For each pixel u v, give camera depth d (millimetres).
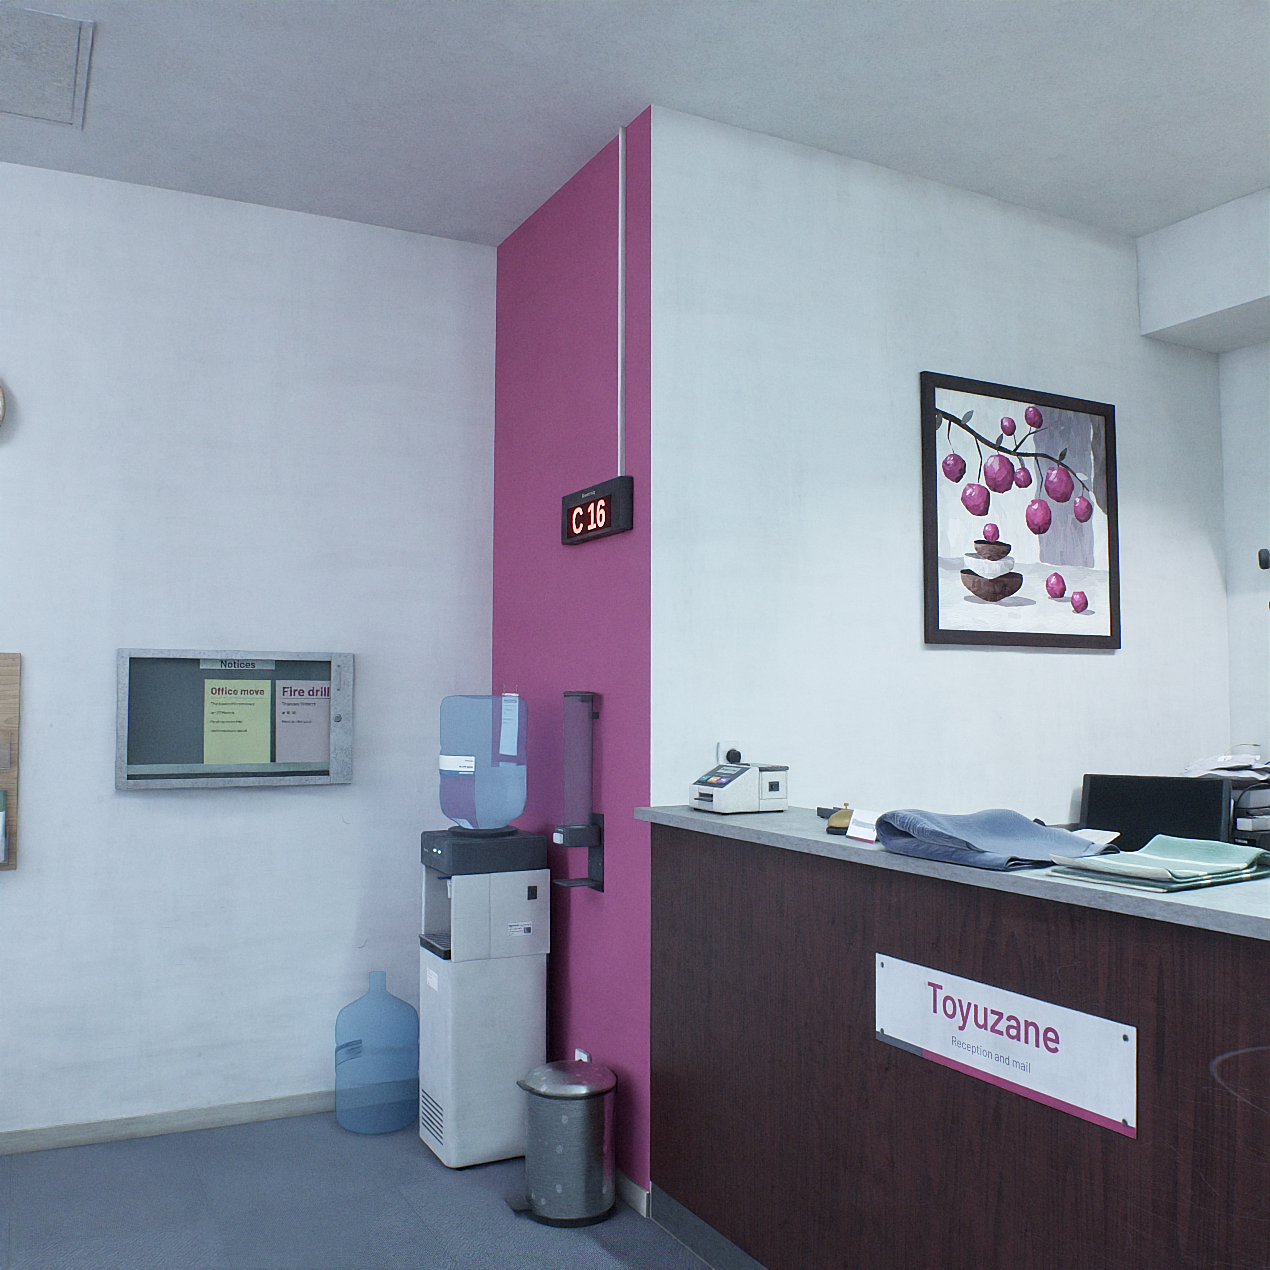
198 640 3768
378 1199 3183
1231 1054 1606
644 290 3257
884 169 3634
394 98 3217
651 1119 3089
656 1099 3068
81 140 3430
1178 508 4200
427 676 4117
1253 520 4214
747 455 3342
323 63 3028
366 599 4030
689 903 2947
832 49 2962
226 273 3861
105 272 3685
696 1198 2873
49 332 3601
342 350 4032
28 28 2820
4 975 3456
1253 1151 1568
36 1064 3483
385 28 2868
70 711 3581
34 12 2746
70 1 2718
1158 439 4168
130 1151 3483
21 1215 3015
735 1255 2718
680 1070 2962
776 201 3435
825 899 2452
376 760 4019
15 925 3478
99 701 3621
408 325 4146
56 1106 3501
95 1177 3281
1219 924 1579
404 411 4124
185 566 3760
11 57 2950
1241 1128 1586
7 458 3531
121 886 3623
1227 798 3561
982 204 3823
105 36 2875
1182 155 3509
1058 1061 1878
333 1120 3788
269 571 3883
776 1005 2597
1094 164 3588
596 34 2901
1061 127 3354
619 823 3303
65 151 3499
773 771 2981
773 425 3388
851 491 3508
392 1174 3356
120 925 3616
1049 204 3894
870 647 3512
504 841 3483
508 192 3840
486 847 3456
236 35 2887
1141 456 4120
